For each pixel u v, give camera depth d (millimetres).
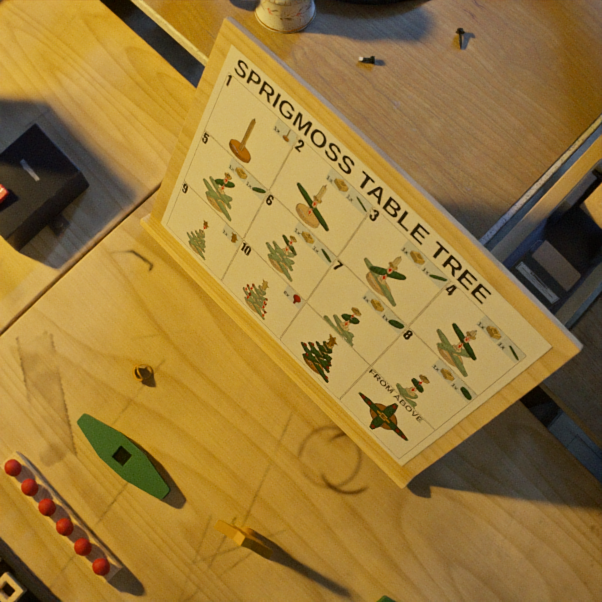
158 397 954
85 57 1054
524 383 740
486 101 1010
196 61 1891
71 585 899
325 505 932
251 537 870
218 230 918
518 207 979
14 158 959
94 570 873
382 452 930
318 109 729
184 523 922
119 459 936
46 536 911
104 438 925
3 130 1026
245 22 1026
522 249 938
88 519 918
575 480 945
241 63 758
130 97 1041
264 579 910
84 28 1064
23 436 938
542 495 940
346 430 934
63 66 1050
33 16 1068
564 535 929
